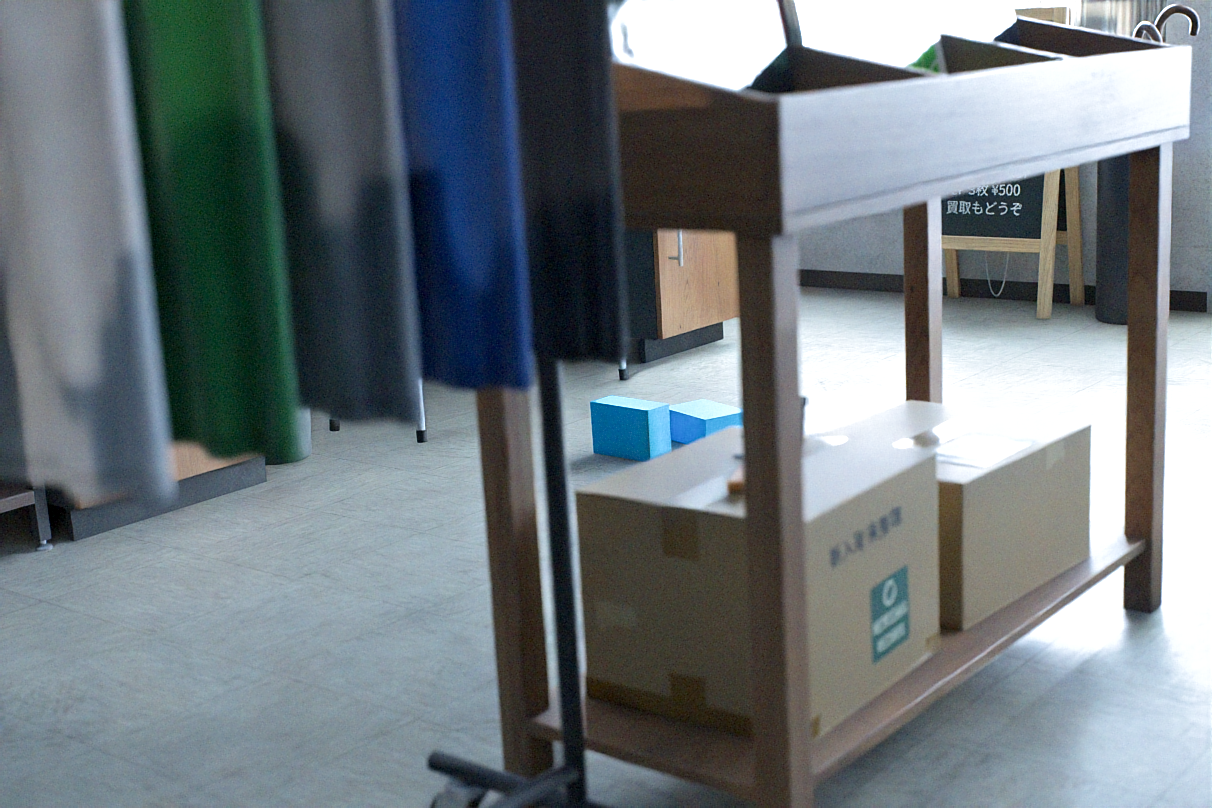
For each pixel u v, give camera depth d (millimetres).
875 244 5367
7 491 3054
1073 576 2285
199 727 2239
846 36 1953
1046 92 1941
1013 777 1959
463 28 1239
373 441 3774
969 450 2205
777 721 1674
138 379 1005
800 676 1676
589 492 1899
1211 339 4354
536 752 1933
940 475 2101
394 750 2131
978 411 2415
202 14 1058
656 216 1622
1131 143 2157
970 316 4869
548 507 1660
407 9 1236
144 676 2433
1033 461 2197
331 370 1197
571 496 3239
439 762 1856
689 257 4456
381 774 2064
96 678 2436
